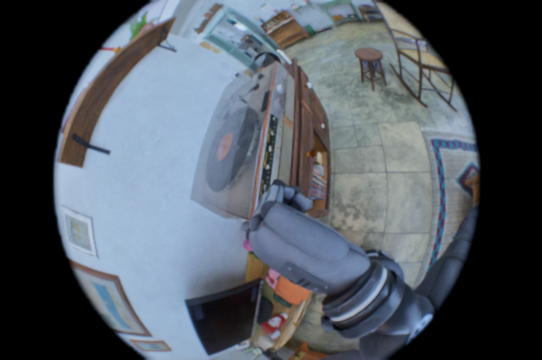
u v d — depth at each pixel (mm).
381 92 636
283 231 72
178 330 219
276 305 478
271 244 78
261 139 284
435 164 279
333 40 1024
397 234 483
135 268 228
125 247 221
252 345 422
